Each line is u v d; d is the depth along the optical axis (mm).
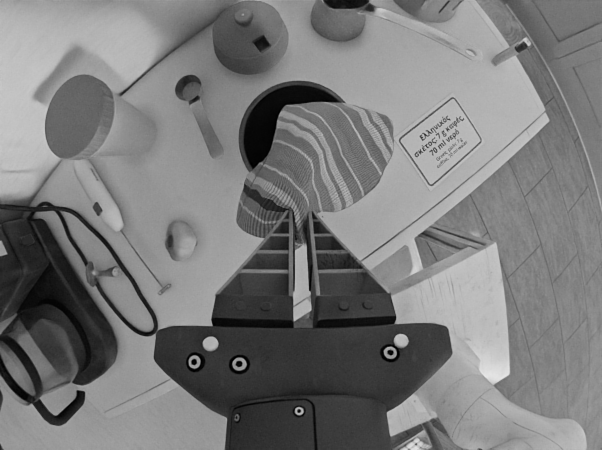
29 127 237
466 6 318
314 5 296
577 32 686
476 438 297
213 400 84
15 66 154
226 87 339
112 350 360
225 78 337
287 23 327
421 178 355
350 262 145
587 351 1308
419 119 344
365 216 361
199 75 336
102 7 183
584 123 1018
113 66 276
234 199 357
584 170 1134
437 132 346
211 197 357
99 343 343
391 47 332
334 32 310
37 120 241
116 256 362
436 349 96
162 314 378
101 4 179
